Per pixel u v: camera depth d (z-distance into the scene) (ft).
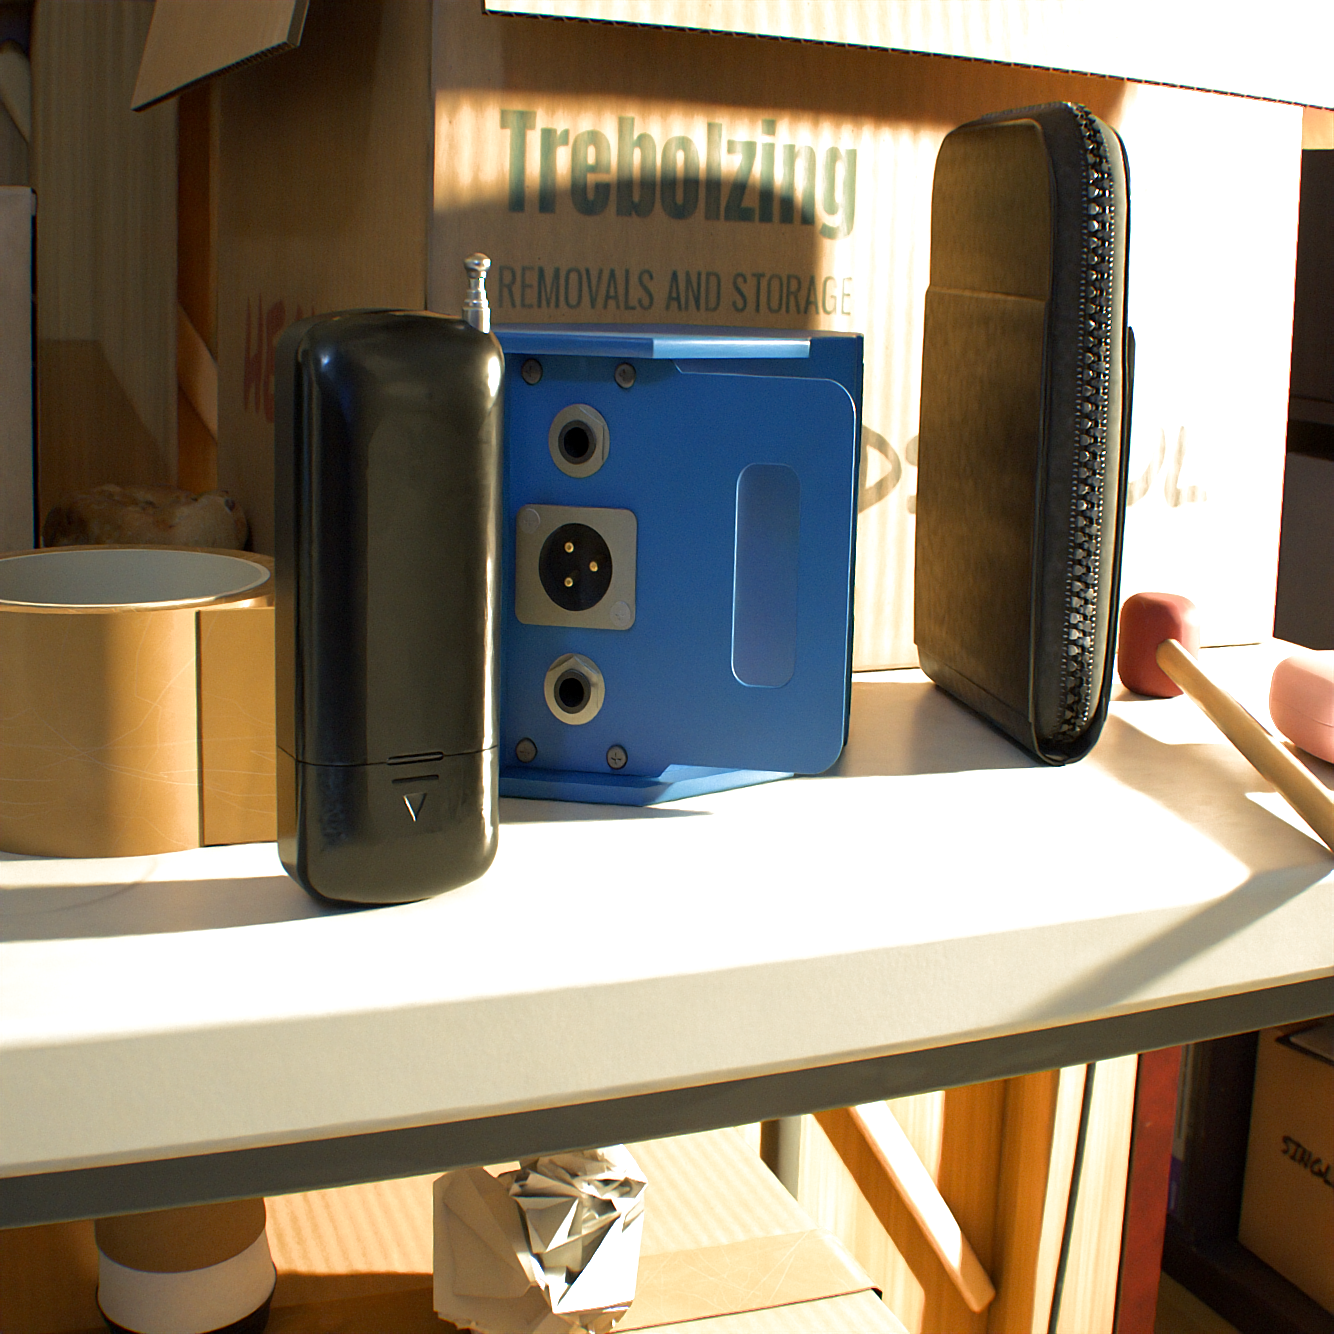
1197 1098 5.998
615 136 1.862
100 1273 2.106
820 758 1.564
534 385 1.545
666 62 1.872
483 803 1.305
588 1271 2.056
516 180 1.827
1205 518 2.263
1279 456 2.300
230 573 1.594
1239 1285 5.797
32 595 1.580
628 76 1.857
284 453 1.242
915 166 2.013
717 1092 1.379
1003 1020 1.351
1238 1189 6.085
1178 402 2.218
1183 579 2.262
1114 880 1.412
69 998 1.113
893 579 2.082
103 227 2.935
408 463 1.235
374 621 1.239
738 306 1.950
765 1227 2.475
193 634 1.378
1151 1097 4.092
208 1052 1.117
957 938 1.323
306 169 2.234
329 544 1.221
